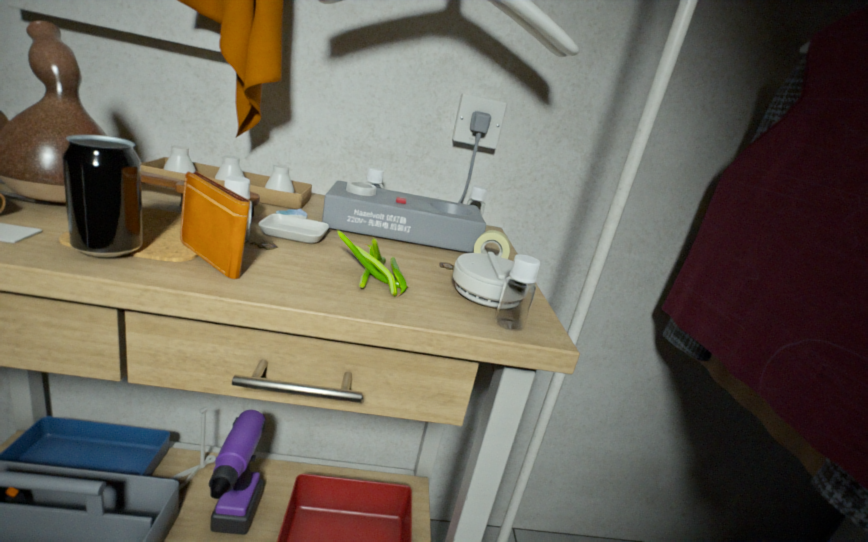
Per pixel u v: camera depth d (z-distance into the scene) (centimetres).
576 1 83.4
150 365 52.1
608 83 88.7
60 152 56.6
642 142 60.0
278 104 87.2
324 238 69.8
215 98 86.3
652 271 103.7
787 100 79.6
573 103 89.8
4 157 55.2
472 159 87.6
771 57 88.5
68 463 96.6
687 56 87.7
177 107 86.6
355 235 73.9
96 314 49.6
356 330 49.3
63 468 86.4
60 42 59.2
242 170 91.3
